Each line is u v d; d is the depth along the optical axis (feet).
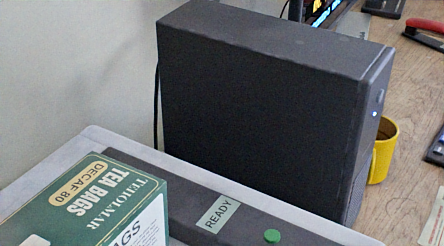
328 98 2.119
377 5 4.699
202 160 2.708
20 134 2.728
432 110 3.577
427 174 3.064
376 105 2.222
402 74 3.946
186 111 2.585
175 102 2.593
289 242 1.712
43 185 1.927
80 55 2.926
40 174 1.974
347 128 2.145
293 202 2.520
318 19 3.390
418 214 2.812
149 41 3.441
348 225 2.557
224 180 1.944
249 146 2.484
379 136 3.050
